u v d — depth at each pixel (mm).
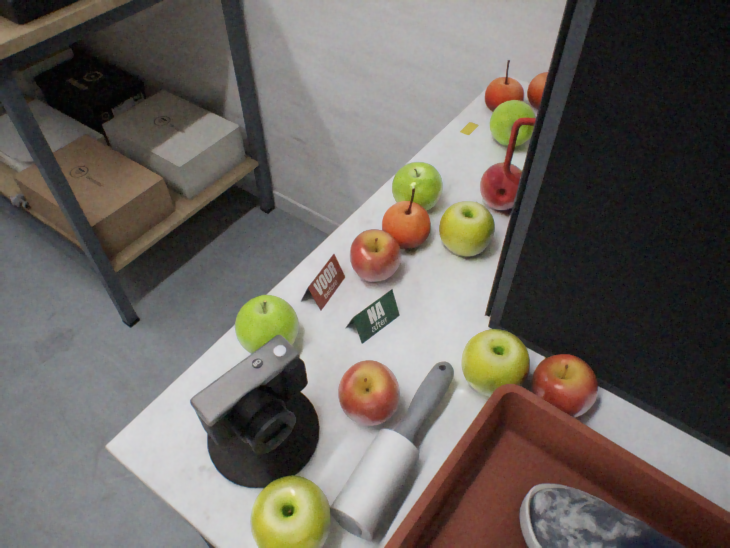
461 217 802
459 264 839
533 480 626
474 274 826
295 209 2022
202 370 722
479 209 812
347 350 741
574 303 643
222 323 1749
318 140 1716
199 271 1887
